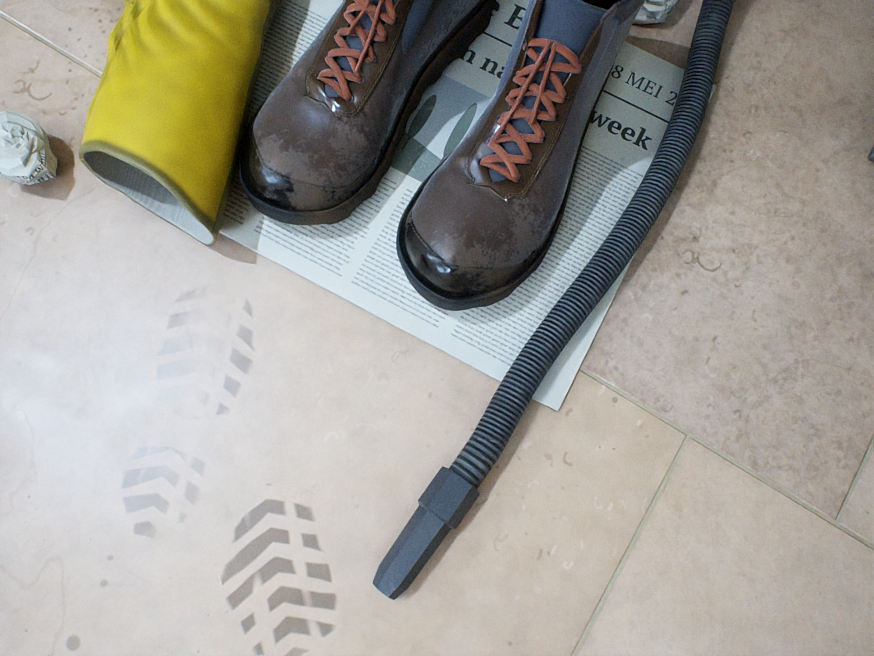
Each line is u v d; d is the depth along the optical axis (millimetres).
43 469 551
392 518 554
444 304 561
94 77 638
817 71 675
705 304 610
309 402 573
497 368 584
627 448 576
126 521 544
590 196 627
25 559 534
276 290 596
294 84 571
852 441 586
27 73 636
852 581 557
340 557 545
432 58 612
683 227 628
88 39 648
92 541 539
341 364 583
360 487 558
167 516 546
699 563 556
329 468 561
